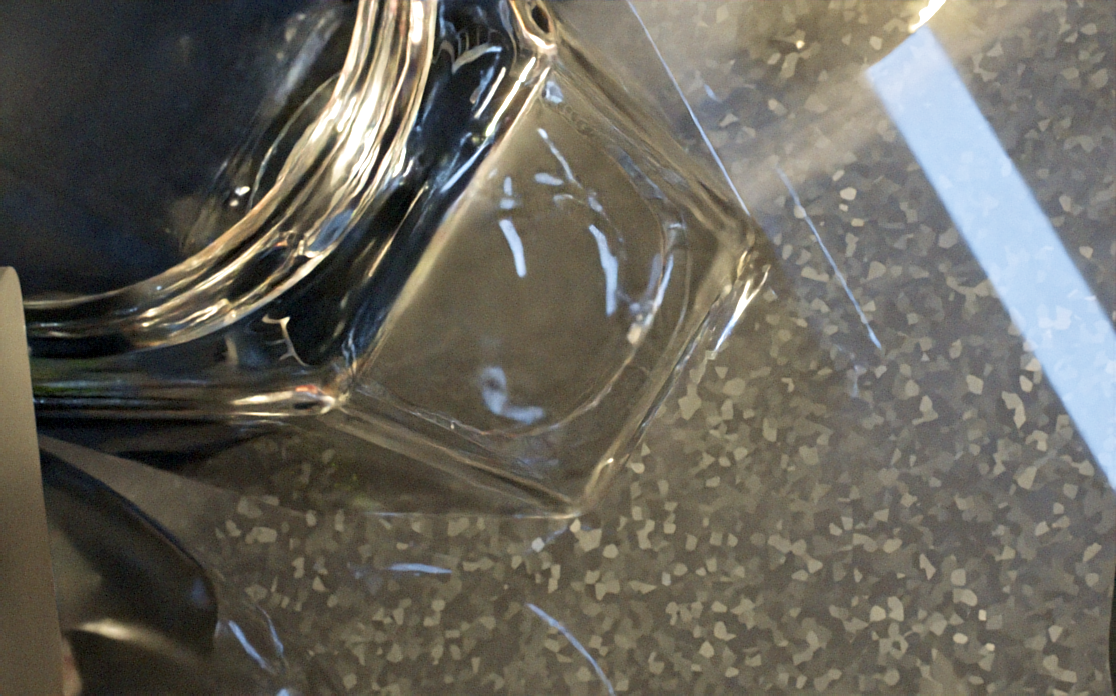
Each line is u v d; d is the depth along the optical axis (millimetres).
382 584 300
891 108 298
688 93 305
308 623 302
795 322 295
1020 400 285
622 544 294
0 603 129
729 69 304
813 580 287
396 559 301
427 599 298
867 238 295
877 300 293
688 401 296
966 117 295
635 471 295
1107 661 276
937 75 297
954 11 299
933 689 280
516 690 293
